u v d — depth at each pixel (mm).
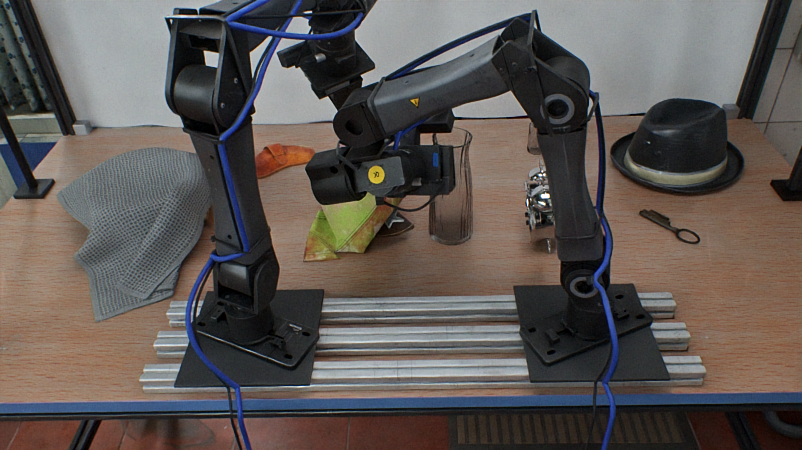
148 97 1527
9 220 1282
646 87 1501
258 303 894
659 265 1119
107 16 1409
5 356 1002
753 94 1466
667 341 956
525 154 1414
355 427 1794
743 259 1124
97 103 1534
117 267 1141
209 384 901
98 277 1134
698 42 1433
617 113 1535
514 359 927
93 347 1011
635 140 1319
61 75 1489
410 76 805
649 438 1732
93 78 1494
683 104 1329
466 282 1100
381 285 1101
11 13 2848
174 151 1255
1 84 3033
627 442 1725
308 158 1418
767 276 1089
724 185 1274
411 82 786
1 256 1195
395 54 1453
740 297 1052
